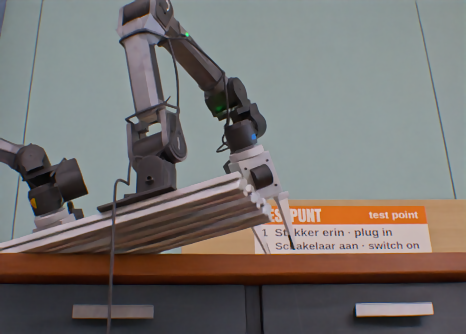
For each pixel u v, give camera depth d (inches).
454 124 103.03
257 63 106.48
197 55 66.75
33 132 99.16
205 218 54.09
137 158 57.94
